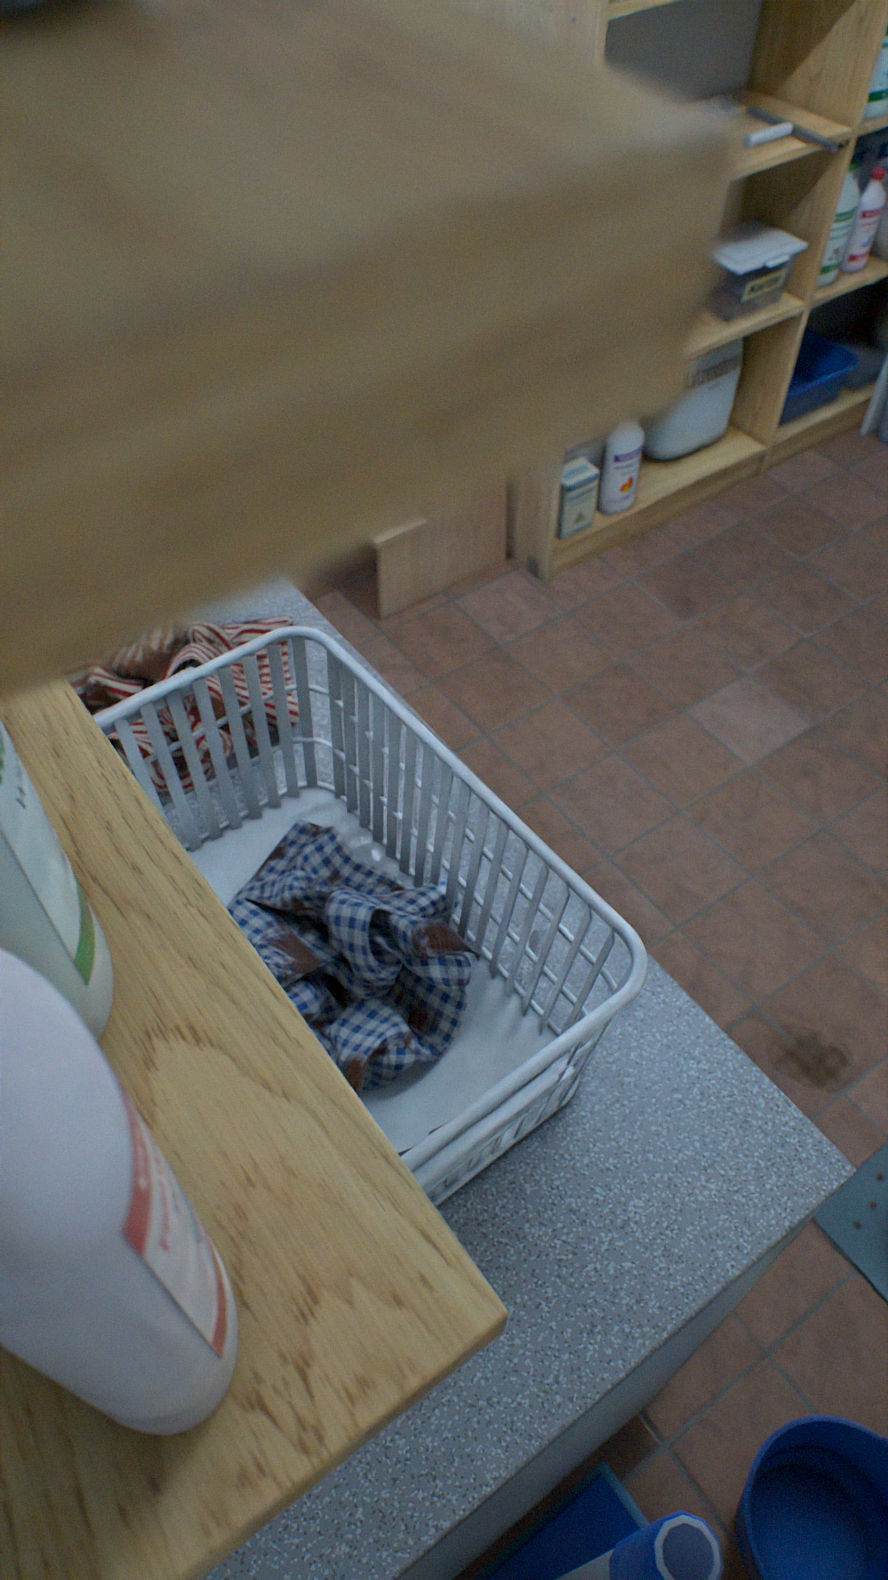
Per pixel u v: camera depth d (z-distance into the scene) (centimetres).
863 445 306.4
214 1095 38.3
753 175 253.3
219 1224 35.5
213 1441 31.5
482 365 7.1
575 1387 75.6
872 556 275.1
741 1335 160.1
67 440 5.7
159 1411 28.5
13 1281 18.9
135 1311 23.0
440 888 97.5
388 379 6.7
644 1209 83.3
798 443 299.2
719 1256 81.1
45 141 7.0
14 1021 20.1
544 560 263.2
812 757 232.0
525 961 97.3
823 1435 138.8
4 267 5.8
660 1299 79.2
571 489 252.6
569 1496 146.5
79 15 8.6
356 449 7.0
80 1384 25.0
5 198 6.4
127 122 7.2
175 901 43.5
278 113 7.2
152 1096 38.3
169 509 6.4
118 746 108.2
